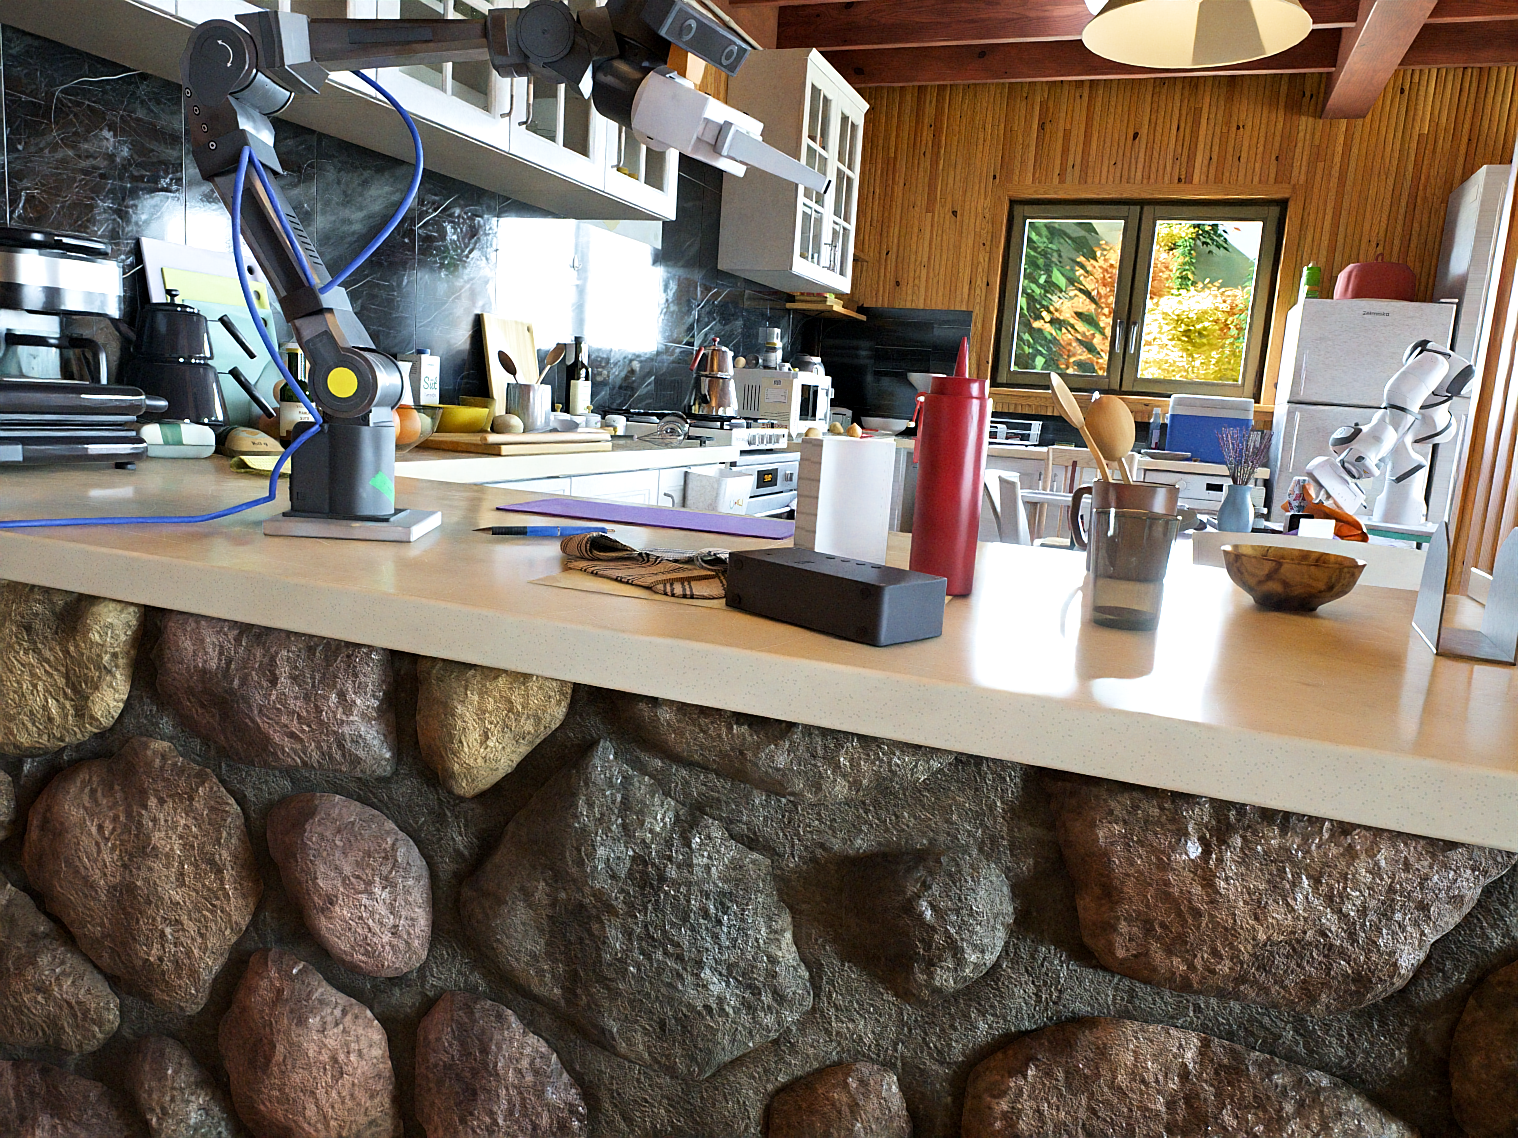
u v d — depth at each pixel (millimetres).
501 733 750
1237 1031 612
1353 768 530
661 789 729
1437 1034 577
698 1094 737
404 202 944
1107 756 572
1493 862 548
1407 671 713
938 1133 680
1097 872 614
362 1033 839
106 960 927
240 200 883
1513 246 1159
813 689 627
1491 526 1109
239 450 1751
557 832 731
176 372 1800
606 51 921
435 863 803
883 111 5398
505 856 769
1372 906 560
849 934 682
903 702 608
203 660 830
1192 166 4934
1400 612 957
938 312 5417
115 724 909
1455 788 515
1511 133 4493
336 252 2396
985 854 650
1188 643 753
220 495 1182
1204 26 2591
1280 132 4792
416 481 1483
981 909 639
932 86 5298
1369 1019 589
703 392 3286
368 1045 837
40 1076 990
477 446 2099
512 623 695
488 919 771
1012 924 651
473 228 2837
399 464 1769
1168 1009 622
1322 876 563
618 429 2992
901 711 609
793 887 698
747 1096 723
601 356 3542
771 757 671
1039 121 5143
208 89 899
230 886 872
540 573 845
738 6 4139
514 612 698
